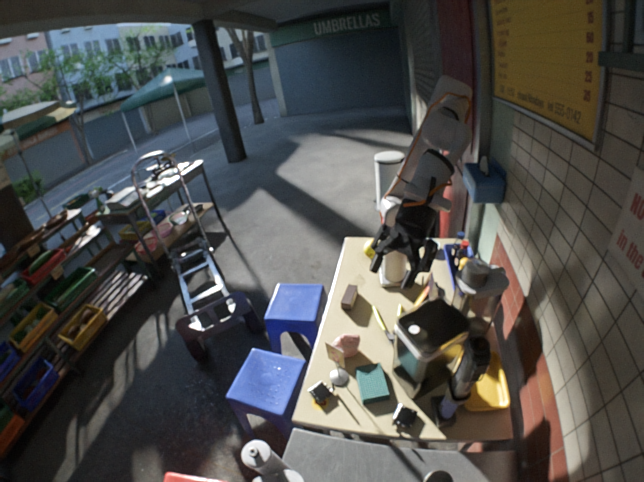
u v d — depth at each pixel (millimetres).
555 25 338
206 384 1557
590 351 317
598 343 299
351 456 563
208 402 1447
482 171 881
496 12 600
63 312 1581
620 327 250
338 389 732
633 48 160
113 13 2434
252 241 2899
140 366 1719
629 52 166
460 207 1358
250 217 3381
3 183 1662
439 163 483
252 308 1750
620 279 265
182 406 1434
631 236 241
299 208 3344
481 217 1100
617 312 263
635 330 215
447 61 1327
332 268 2308
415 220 488
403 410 624
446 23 1160
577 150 380
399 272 1003
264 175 4632
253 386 1049
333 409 682
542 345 502
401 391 685
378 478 502
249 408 983
